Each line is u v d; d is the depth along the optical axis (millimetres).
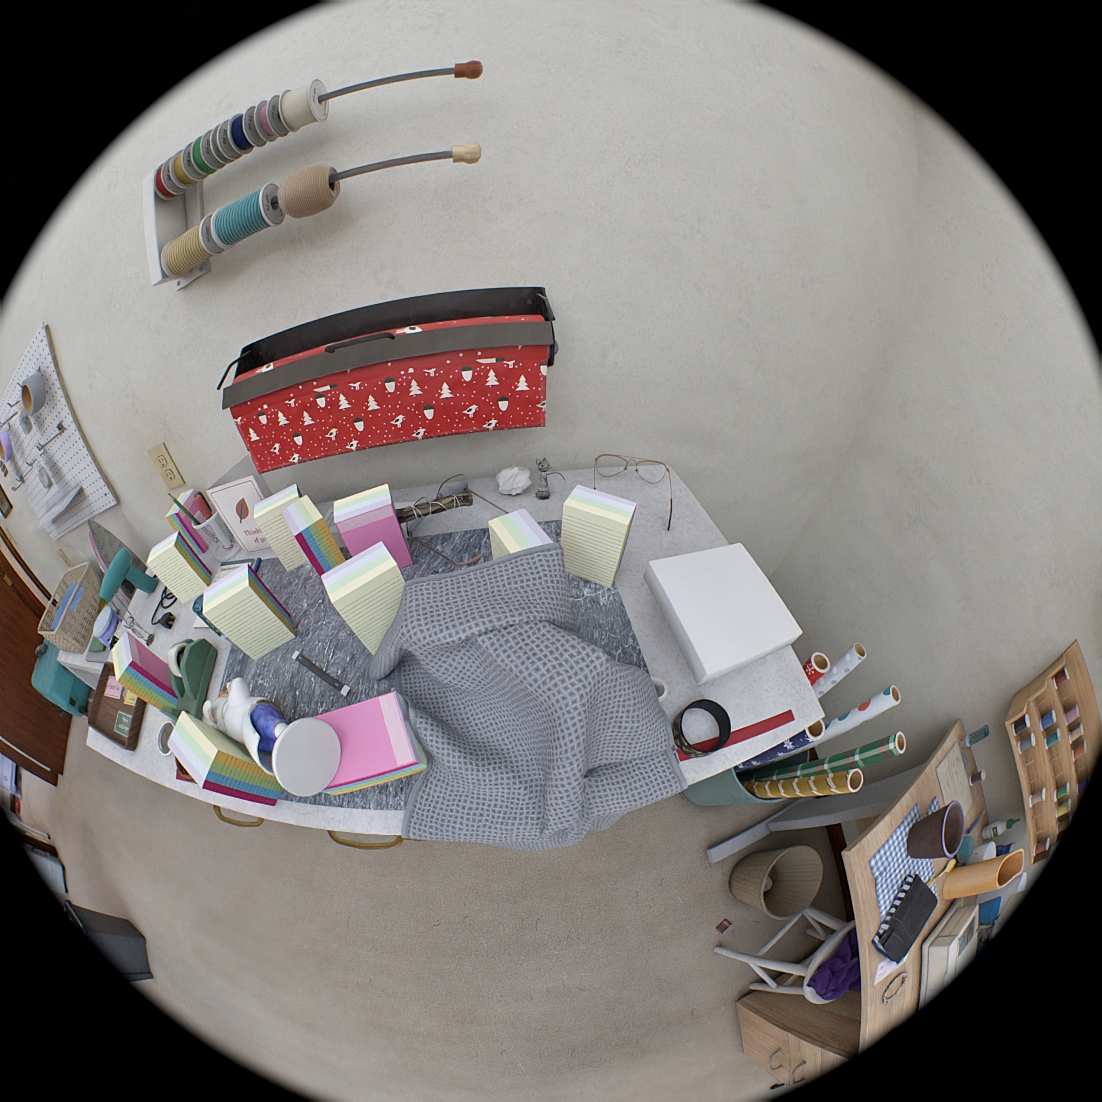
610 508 394
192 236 131
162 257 121
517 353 378
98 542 331
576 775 234
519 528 368
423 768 288
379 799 266
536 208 316
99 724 185
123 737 199
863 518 741
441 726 304
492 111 177
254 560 483
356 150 181
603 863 793
